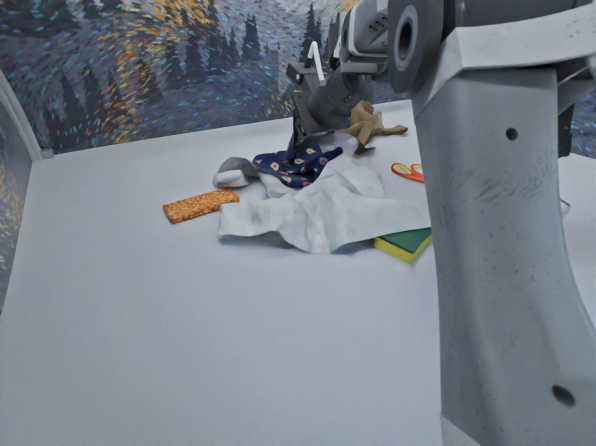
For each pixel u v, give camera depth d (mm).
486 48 165
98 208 550
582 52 160
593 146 774
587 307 412
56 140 696
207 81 785
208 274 437
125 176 639
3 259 417
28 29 593
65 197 574
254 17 759
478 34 167
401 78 209
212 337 361
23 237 483
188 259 458
